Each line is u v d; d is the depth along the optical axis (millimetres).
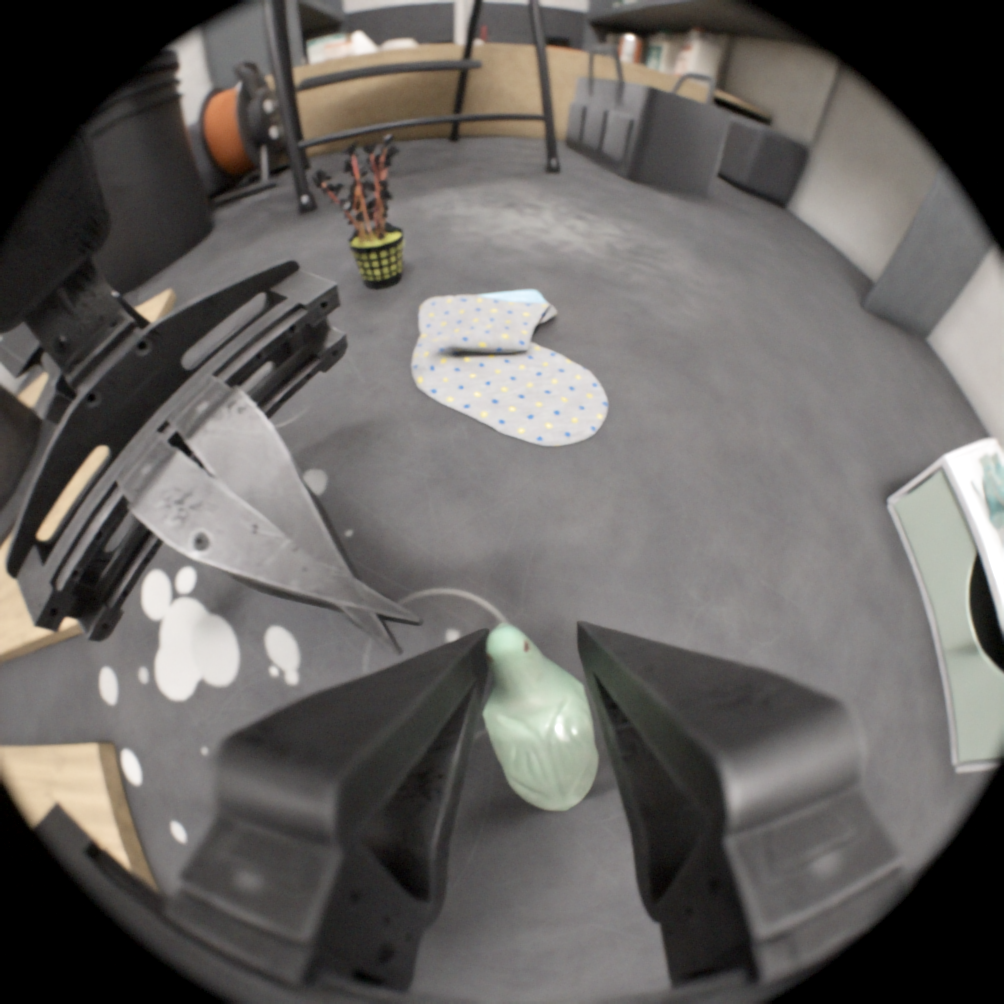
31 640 120
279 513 78
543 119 446
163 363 84
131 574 86
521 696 85
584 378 246
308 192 403
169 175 280
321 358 129
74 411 60
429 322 268
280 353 132
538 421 227
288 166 636
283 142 531
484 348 242
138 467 73
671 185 552
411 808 57
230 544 72
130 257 318
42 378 252
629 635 78
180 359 89
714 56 511
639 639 74
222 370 93
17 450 160
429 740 56
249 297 101
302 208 414
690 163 501
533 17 279
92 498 68
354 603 82
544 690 88
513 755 85
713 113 389
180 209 339
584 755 83
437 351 236
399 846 50
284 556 77
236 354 95
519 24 873
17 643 114
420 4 710
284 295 106
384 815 56
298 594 80
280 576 76
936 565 163
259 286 102
